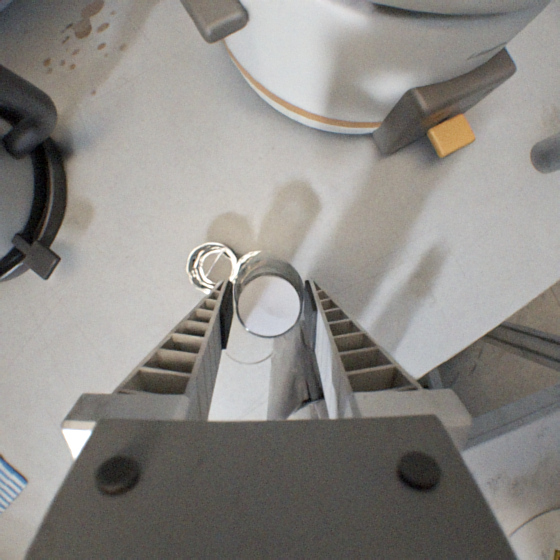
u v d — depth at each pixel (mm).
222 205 318
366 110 238
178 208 317
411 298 325
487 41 161
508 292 326
